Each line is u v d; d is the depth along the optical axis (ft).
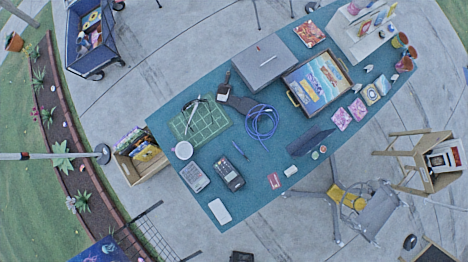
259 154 3.472
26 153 2.630
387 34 3.394
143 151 5.224
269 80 3.267
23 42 6.279
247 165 3.459
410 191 4.593
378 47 3.637
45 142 5.708
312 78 3.534
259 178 3.442
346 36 3.222
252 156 3.470
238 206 3.406
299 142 3.473
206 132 3.492
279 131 3.501
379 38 3.382
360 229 3.088
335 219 5.410
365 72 3.588
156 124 3.514
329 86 3.530
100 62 5.221
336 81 3.531
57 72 6.033
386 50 3.635
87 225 5.580
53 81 5.998
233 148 3.481
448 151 3.260
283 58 3.296
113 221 5.608
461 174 3.047
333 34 3.517
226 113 3.516
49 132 5.838
